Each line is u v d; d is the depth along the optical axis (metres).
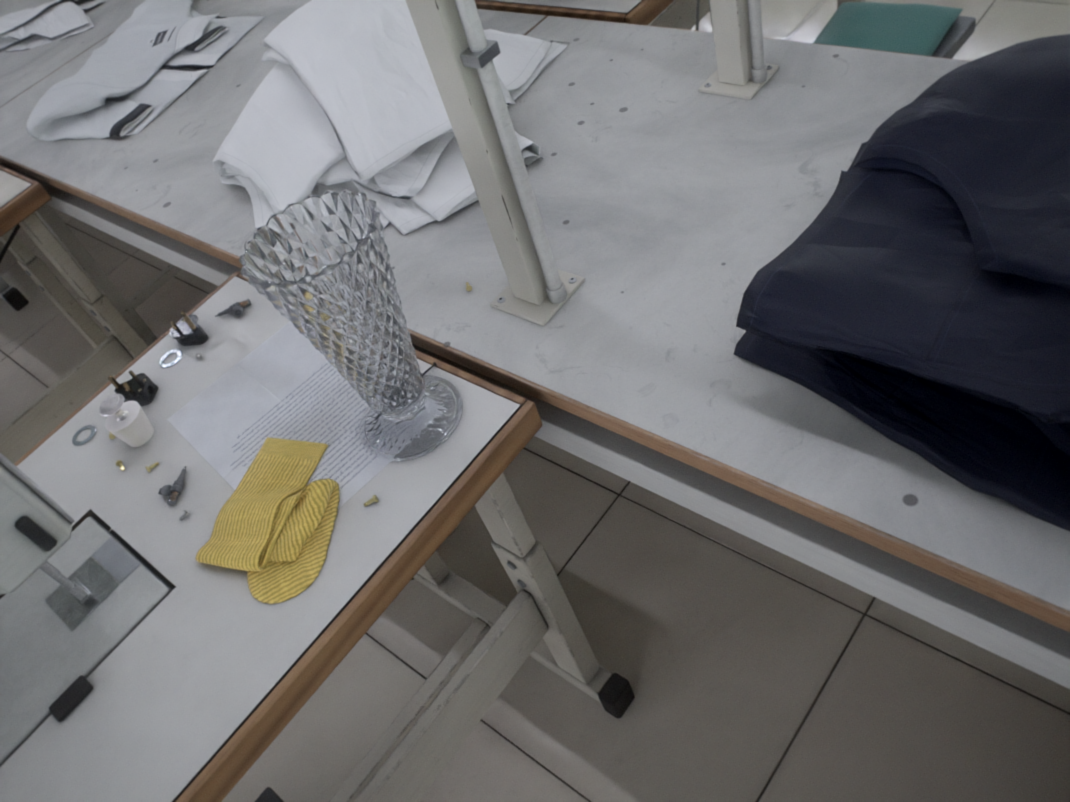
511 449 0.864
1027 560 0.629
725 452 0.765
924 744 1.243
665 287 0.926
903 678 1.312
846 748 1.269
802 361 0.793
